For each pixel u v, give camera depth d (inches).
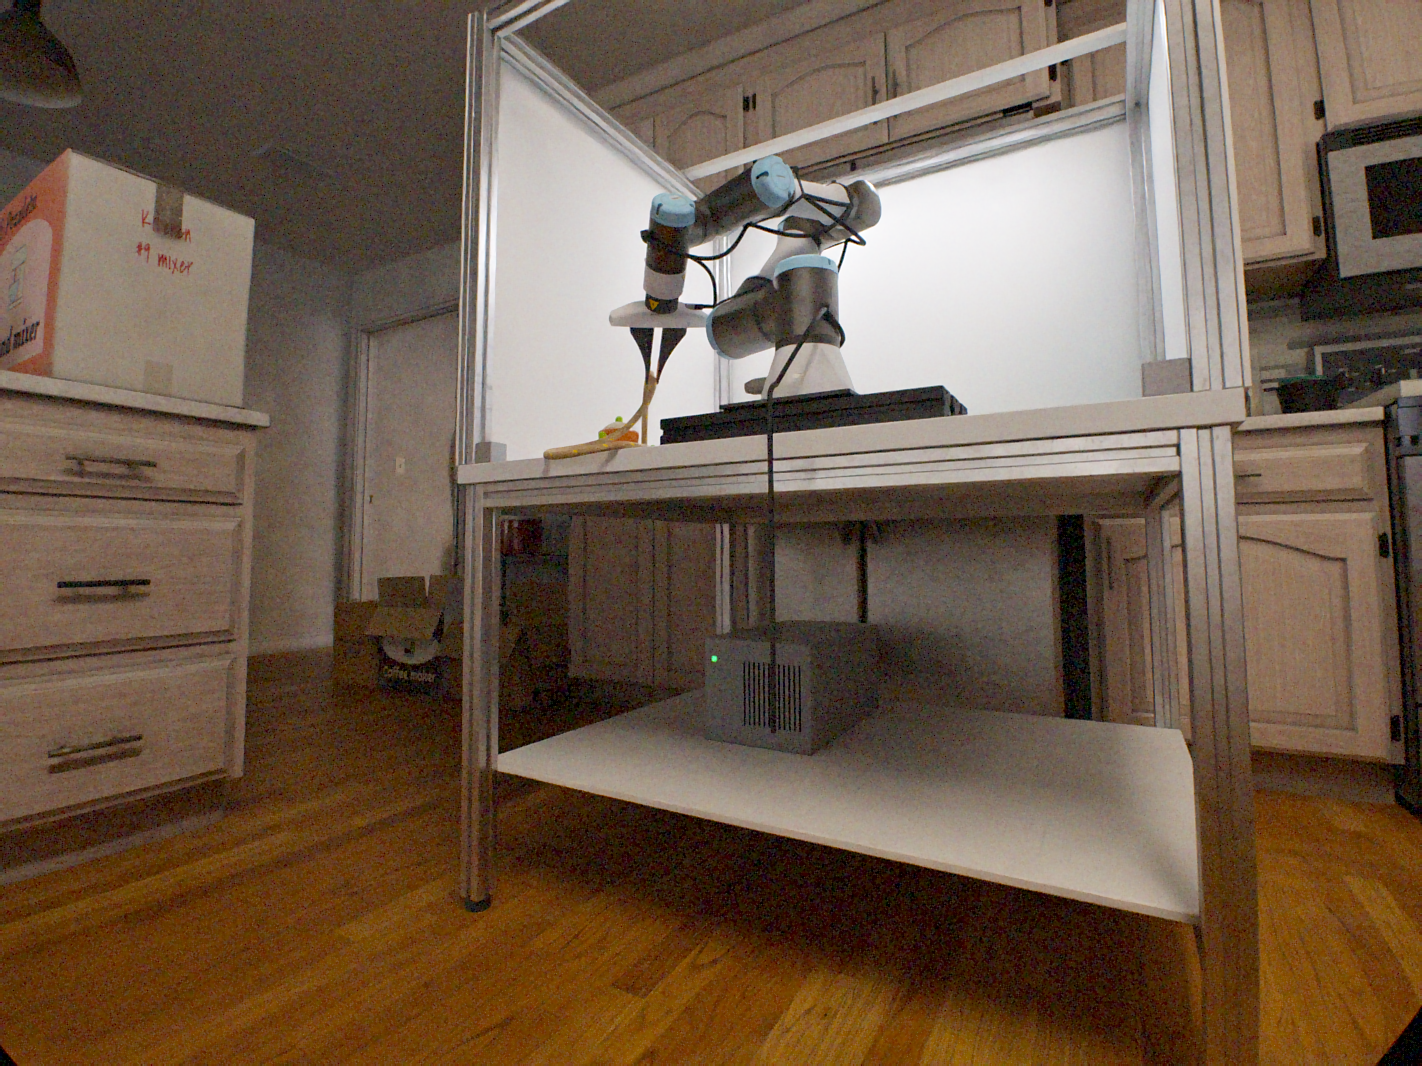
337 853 52.51
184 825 56.31
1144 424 26.30
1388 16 68.59
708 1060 30.91
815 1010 34.27
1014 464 29.34
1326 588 60.47
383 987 36.20
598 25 93.41
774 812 37.07
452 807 62.17
